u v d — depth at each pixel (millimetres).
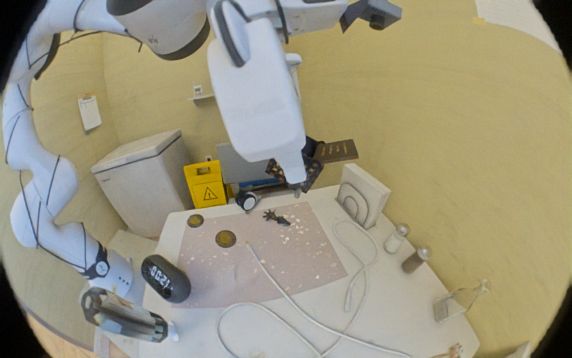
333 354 135
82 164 460
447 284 188
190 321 166
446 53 136
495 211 109
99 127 620
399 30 208
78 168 419
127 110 817
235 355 131
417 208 304
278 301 225
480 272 114
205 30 128
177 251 293
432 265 244
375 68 338
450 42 115
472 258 143
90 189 536
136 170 687
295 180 136
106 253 187
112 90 646
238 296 227
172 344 115
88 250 129
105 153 722
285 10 73
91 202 531
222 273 265
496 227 102
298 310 210
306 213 422
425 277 219
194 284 233
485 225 127
